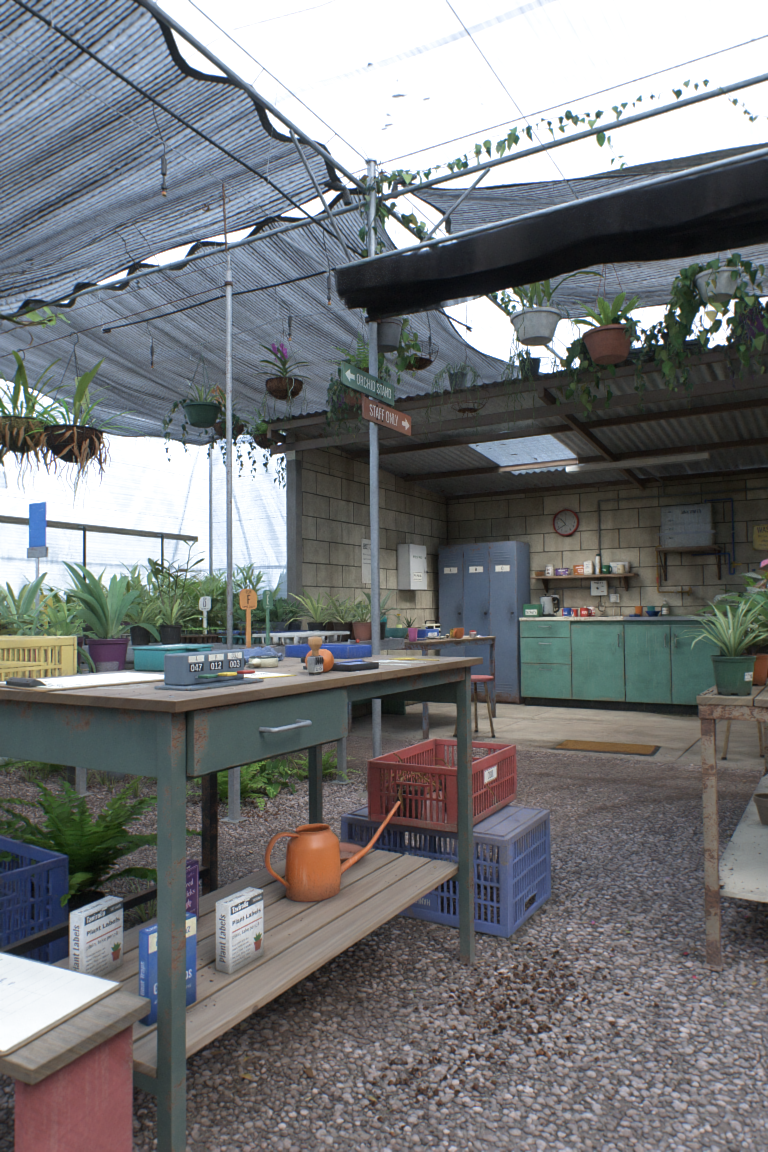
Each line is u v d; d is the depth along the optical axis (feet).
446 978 6.984
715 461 24.195
